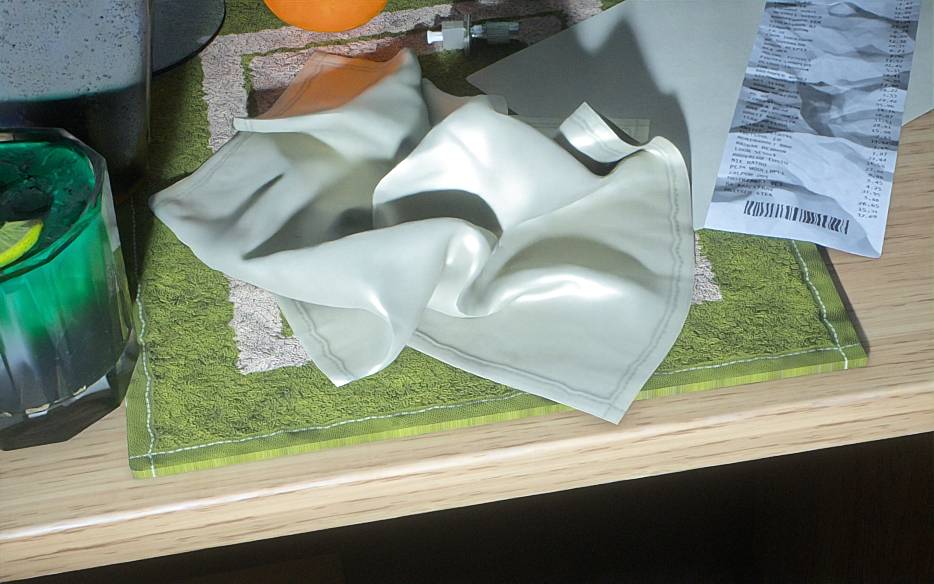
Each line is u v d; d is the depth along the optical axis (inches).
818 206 32.16
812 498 56.45
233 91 34.68
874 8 36.28
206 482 28.38
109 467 28.63
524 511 63.68
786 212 31.89
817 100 34.25
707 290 30.70
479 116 30.40
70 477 28.52
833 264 31.33
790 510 59.30
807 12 36.16
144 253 31.66
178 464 28.40
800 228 31.65
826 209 32.12
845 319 30.19
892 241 31.70
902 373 29.61
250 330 30.31
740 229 31.64
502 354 29.70
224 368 29.75
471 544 64.27
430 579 65.04
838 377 29.57
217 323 30.45
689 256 31.18
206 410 29.14
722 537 66.44
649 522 65.21
